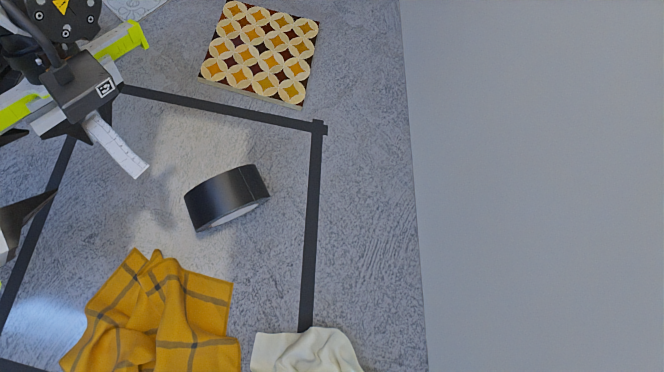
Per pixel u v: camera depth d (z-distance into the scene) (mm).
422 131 618
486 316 409
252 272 547
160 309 514
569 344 313
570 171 341
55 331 509
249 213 589
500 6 480
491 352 393
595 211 312
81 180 613
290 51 724
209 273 546
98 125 399
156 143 647
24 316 517
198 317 515
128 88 701
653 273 264
